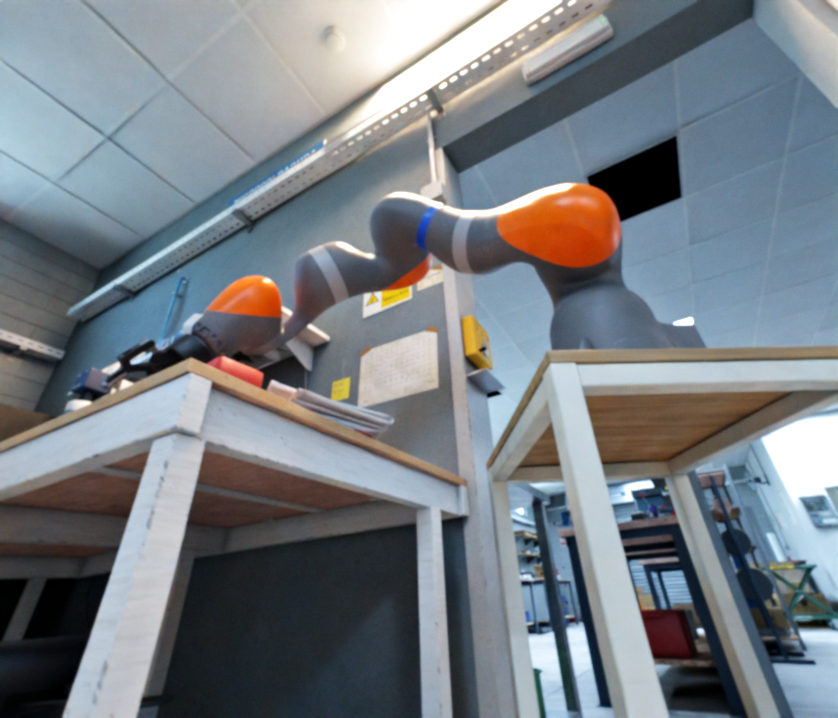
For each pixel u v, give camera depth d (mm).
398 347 1398
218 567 1380
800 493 6899
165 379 519
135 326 2607
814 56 1198
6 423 1698
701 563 719
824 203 3280
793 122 2695
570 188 738
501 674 885
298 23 2099
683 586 9652
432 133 1845
